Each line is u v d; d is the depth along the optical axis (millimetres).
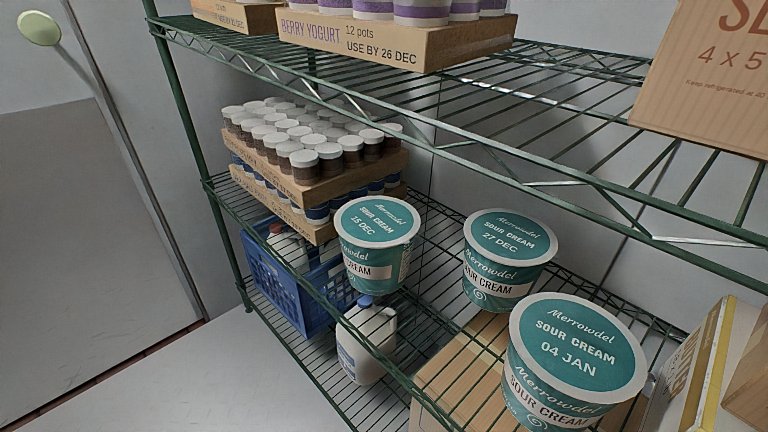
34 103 816
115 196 1012
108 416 1124
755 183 231
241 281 1358
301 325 1135
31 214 900
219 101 1074
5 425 1081
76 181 934
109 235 1046
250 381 1223
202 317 1416
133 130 955
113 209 1023
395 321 970
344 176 803
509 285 629
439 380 715
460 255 1052
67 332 1086
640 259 682
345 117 930
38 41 738
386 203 730
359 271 681
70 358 1127
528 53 680
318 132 843
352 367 998
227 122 967
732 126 259
